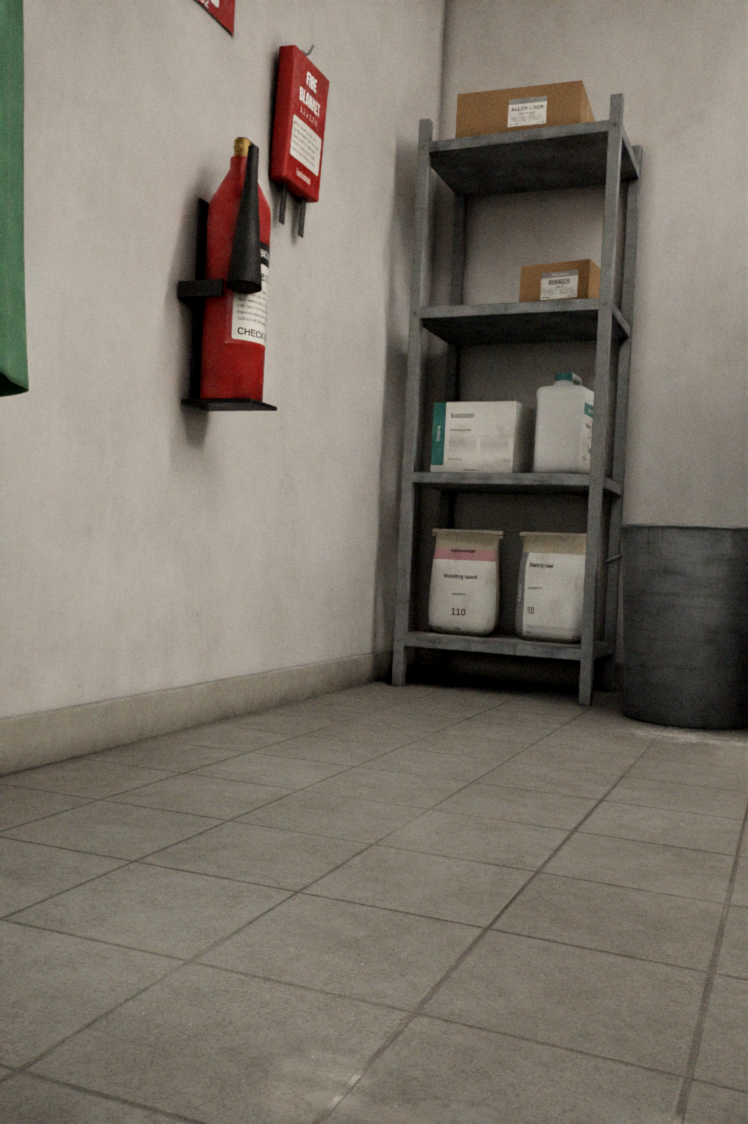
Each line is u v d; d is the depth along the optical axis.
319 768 1.647
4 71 1.262
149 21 1.764
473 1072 0.697
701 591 2.248
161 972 0.833
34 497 1.551
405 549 2.743
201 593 1.995
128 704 1.779
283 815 1.343
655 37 2.872
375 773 1.629
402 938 0.931
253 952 0.883
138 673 1.817
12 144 1.322
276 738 1.893
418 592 3.115
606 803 1.504
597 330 2.557
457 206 3.042
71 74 1.588
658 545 2.287
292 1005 0.784
